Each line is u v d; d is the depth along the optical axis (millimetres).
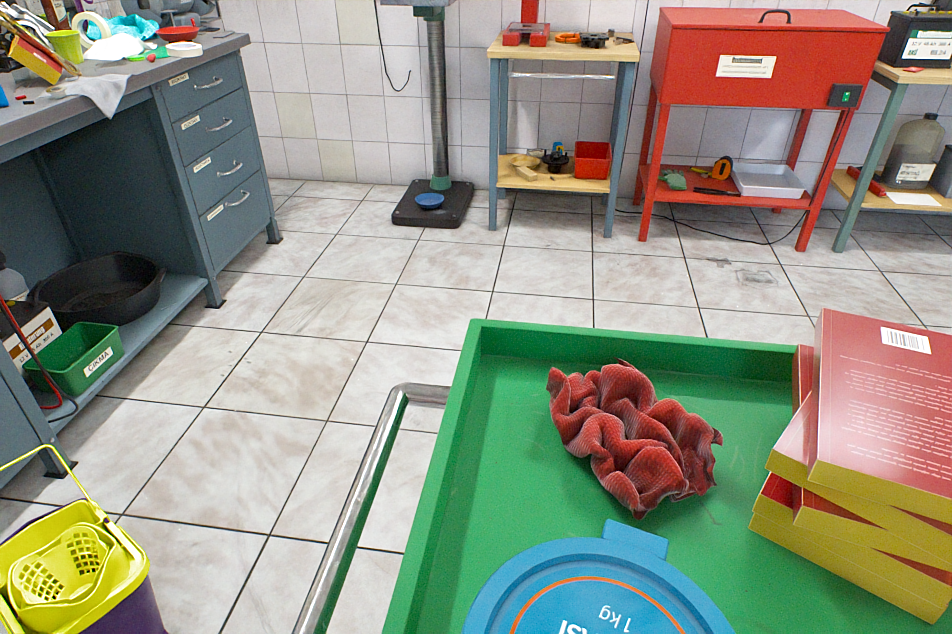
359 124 3144
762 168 2821
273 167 3364
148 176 2035
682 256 2616
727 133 2884
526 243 2725
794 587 375
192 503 1541
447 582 379
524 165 2869
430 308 2287
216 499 1551
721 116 2844
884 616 359
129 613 1104
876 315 2231
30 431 1503
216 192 2224
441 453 422
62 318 1900
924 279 2444
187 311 2279
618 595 274
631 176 3076
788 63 2223
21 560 1050
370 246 2710
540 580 280
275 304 2316
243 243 2464
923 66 2292
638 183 2998
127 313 1959
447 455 421
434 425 1769
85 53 1905
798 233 2794
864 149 2829
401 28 2844
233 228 2361
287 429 1759
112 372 1783
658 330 2159
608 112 2914
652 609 268
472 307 2291
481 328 554
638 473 426
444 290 2394
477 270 2525
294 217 2969
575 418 464
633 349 541
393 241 2749
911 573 347
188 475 1617
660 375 545
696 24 2195
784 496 388
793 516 373
